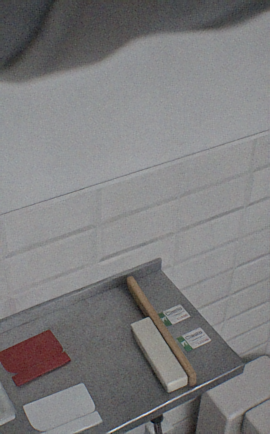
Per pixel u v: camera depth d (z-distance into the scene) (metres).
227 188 1.418
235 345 1.856
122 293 1.376
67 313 1.326
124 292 1.379
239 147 1.360
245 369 1.843
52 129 1.078
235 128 1.319
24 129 1.048
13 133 1.041
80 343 1.264
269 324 1.893
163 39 1.092
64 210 1.198
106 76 1.074
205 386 1.201
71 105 1.070
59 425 1.115
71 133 1.103
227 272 1.613
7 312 1.274
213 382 1.209
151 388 1.184
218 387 1.791
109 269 1.364
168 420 1.903
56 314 1.323
